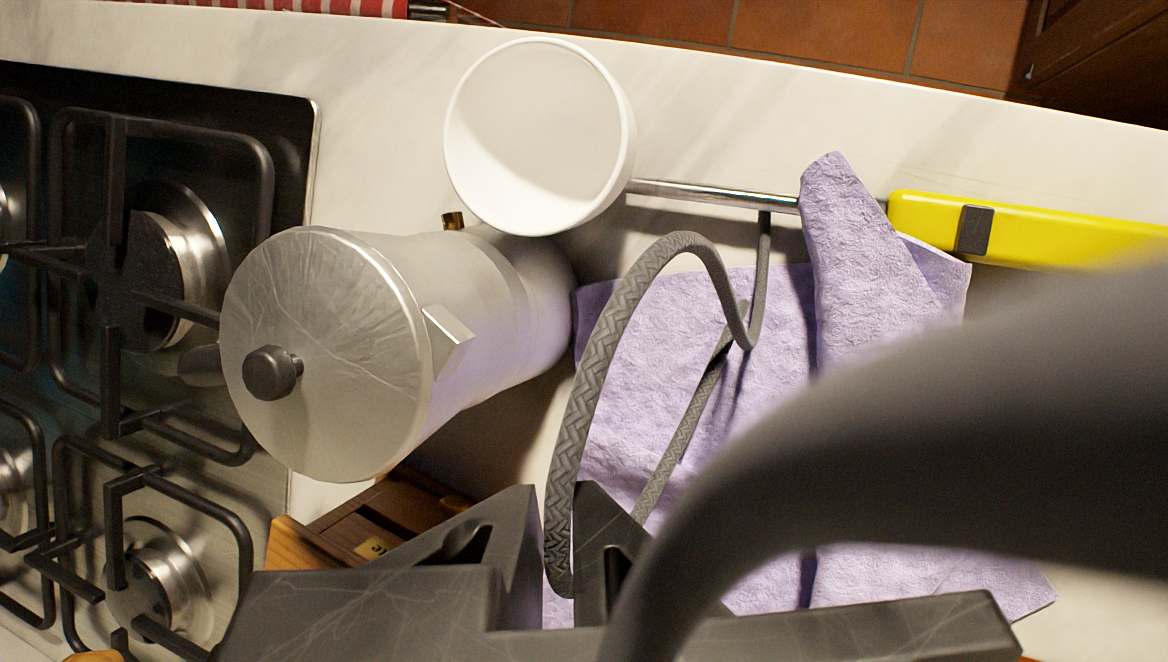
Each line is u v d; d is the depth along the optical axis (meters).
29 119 0.432
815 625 0.067
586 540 0.110
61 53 0.442
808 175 0.268
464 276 0.246
